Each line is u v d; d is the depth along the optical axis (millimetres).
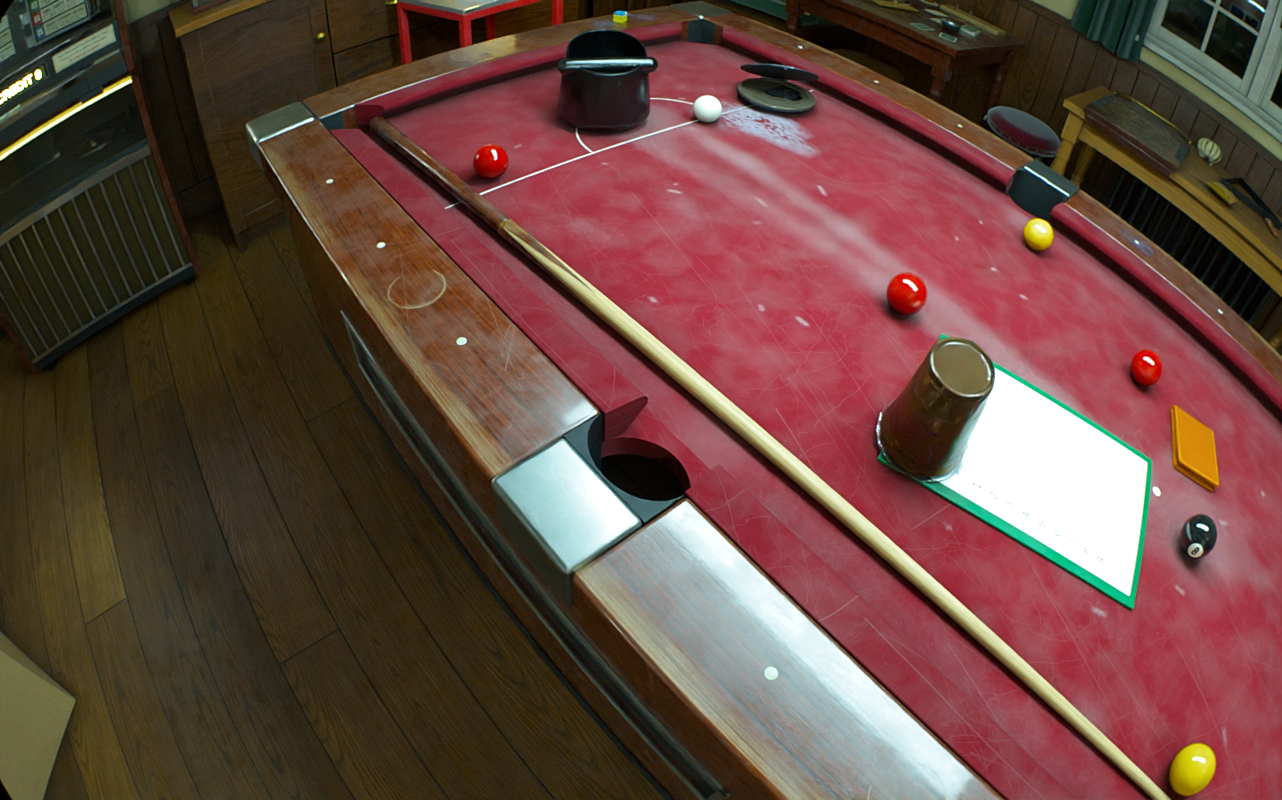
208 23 1391
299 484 1448
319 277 1031
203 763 973
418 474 1058
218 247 2048
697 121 1040
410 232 724
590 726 1156
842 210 890
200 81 1509
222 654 1142
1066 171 2453
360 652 1202
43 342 1493
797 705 411
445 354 601
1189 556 525
